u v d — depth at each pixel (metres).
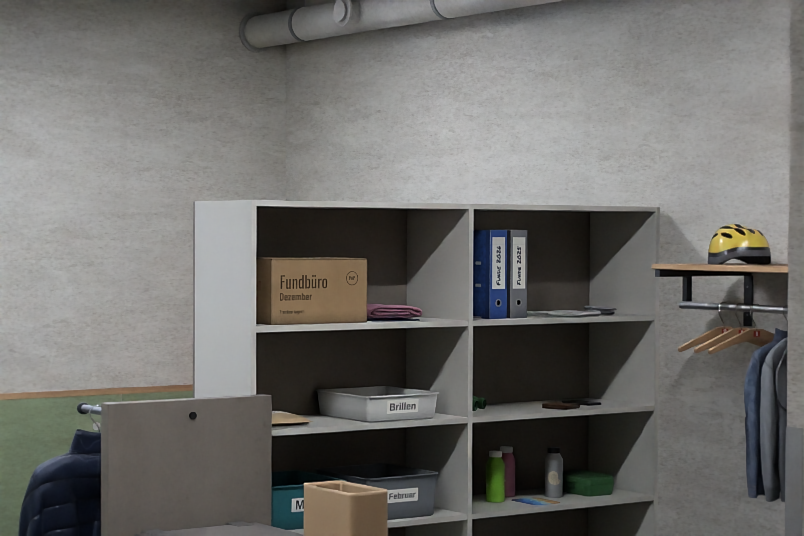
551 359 7.222
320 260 6.235
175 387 8.932
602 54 7.280
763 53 6.566
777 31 6.510
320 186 9.000
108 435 5.684
